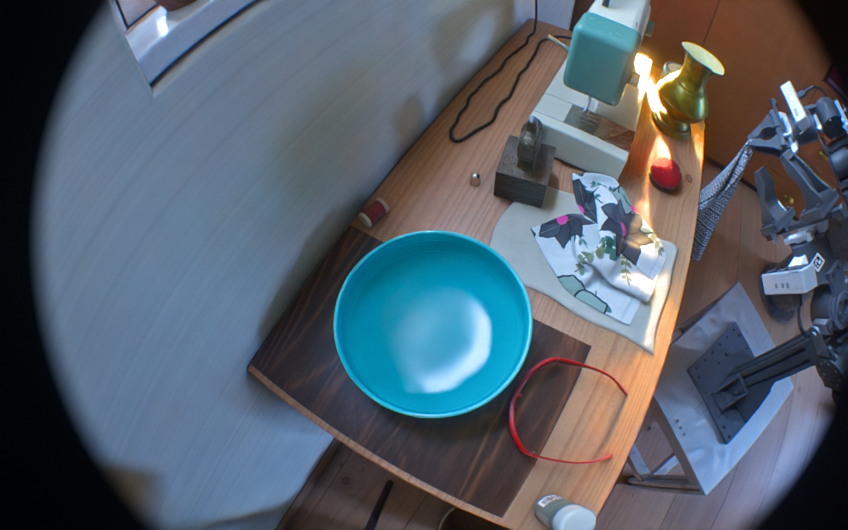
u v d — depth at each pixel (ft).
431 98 2.265
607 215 1.924
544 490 1.380
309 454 2.955
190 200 1.009
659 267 1.891
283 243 1.590
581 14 4.736
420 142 2.330
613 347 1.704
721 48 3.786
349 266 1.918
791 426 3.247
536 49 2.850
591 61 1.643
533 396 1.601
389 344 1.688
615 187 2.115
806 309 4.152
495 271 1.749
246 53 0.950
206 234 1.134
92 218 0.656
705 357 2.471
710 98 4.529
